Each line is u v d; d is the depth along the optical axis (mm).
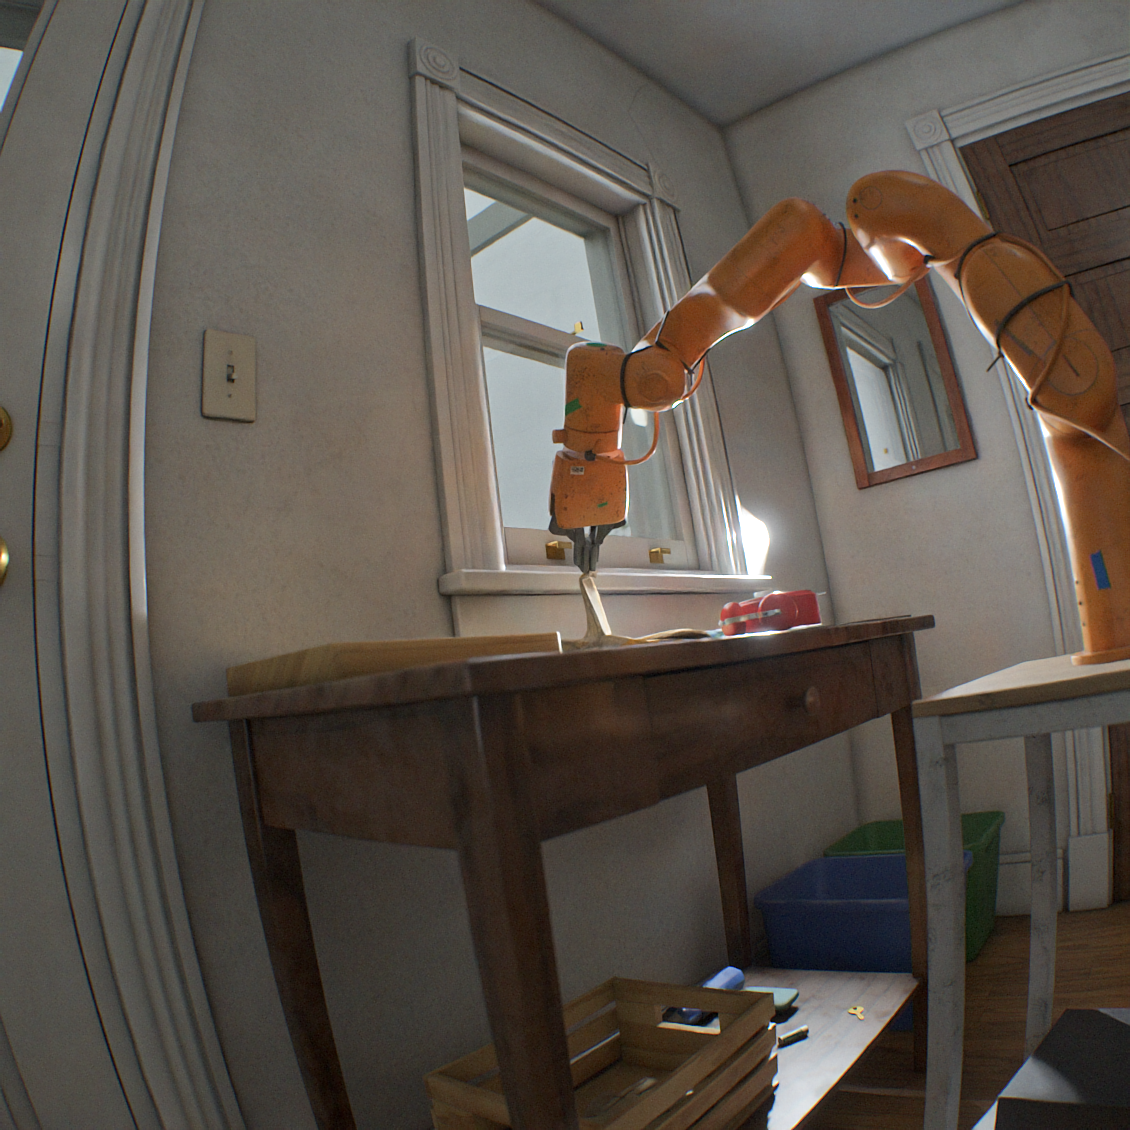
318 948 851
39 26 729
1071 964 1248
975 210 1742
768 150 2188
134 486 790
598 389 968
